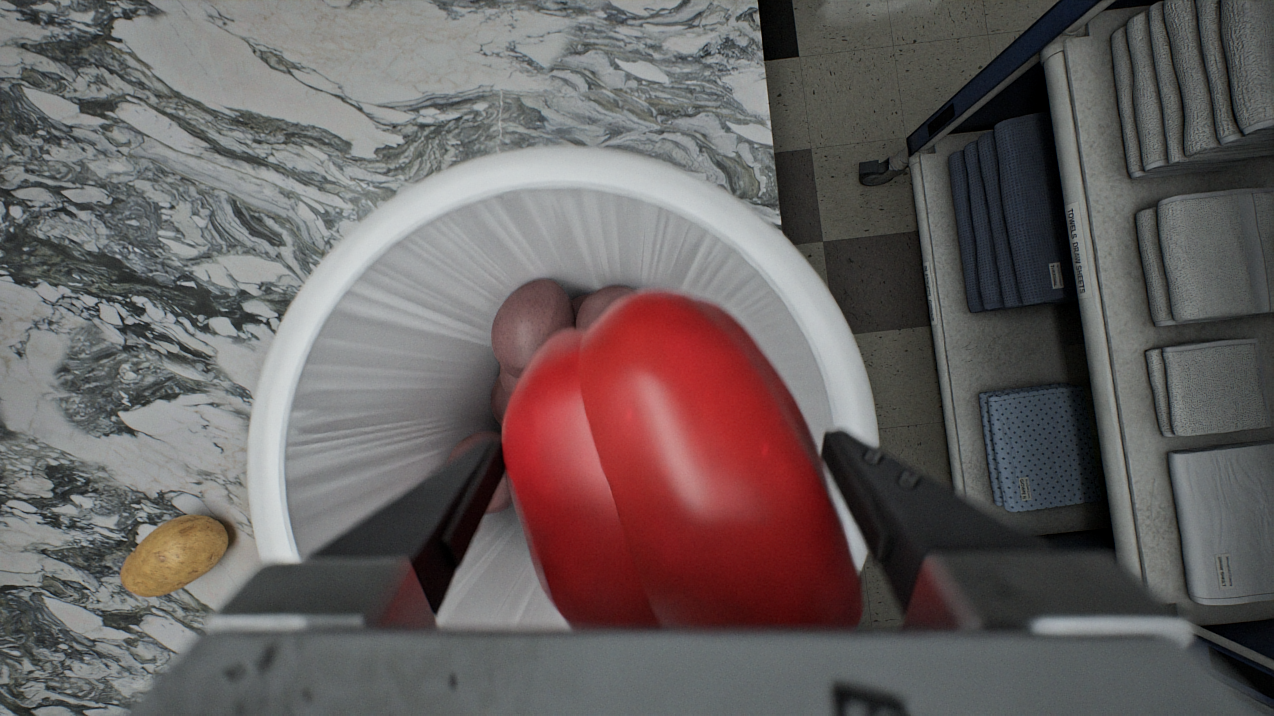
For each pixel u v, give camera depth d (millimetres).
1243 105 599
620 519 83
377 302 231
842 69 1414
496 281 302
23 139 551
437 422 335
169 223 544
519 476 90
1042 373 1138
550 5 546
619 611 83
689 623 79
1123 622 50
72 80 552
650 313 91
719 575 75
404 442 295
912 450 1368
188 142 547
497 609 279
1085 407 1077
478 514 87
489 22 547
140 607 527
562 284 355
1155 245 722
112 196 546
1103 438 766
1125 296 747
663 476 78
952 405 1148
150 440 534
